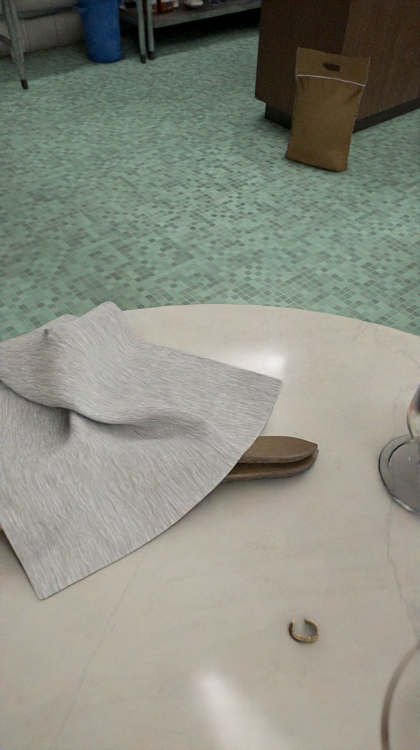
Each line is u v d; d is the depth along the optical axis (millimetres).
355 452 391
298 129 2340
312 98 2230
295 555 335
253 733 271
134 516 344
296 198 2191
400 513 357
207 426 369
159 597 316
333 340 475
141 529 341
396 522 352
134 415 383
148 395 424
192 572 326
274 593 318
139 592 318
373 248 1940
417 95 2750
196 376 440
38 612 309
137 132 2622
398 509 359
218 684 285
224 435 371
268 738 269
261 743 268
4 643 298
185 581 322
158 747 266
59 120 2702
